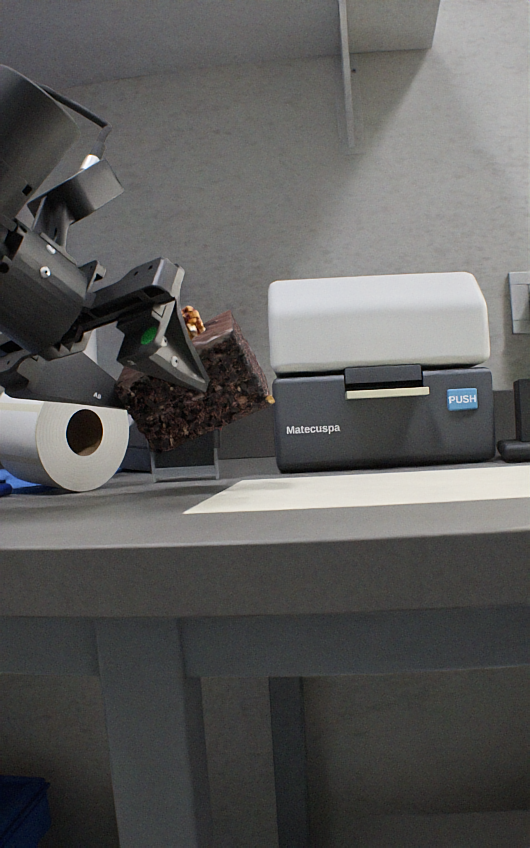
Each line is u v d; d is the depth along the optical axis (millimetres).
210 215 996
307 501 419
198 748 357
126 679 339
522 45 941
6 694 1050
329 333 645
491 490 415
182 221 1001
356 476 576
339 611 287
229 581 292
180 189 1000
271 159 985
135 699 339
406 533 286
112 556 297
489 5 944
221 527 334
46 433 544
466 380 641
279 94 981
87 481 577
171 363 454
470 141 954
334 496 437
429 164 961
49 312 410
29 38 856
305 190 981
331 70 972
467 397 638
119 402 519
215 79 990
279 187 985
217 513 388
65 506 464
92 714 1035
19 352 469
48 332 416
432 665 328
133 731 340
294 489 497
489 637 325
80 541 311
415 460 646
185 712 339
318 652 334
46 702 1043
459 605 282
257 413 978
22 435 548
